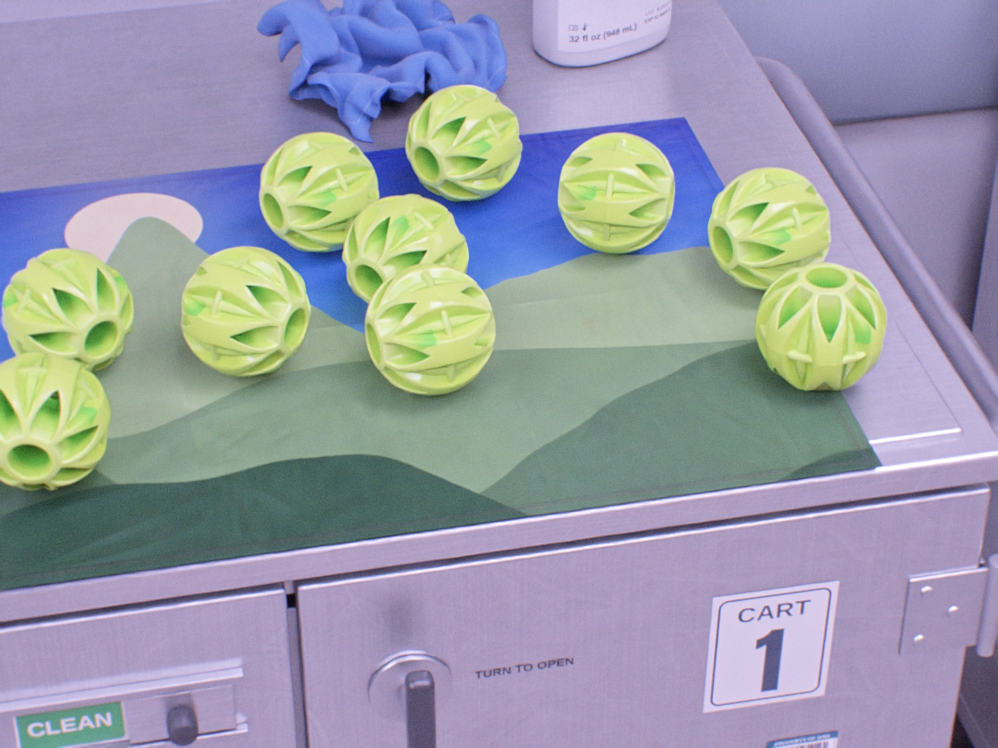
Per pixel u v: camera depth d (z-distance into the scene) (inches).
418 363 48.99
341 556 47.03
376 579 47.77
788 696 52.50
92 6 68.98
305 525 47.08
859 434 49.55
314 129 60.60
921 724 54.07
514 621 49.30
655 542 48.83
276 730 49.68
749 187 52.77
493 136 55.80
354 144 54.76
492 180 56.36
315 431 49.69
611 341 52.45
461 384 49.80
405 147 59.81
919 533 50.36
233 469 48.61
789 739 53.36
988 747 84.17
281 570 46.90
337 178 53.79
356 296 54.00
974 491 50.04
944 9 74.56
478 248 55.70
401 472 48.51
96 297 49.64
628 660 50.73
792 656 51.76
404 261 51.90
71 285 49.47
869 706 53.31
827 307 49.45
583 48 62.91
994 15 75.11
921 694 53.46
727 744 53.03
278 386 51.06
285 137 60.26
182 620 47.27
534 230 56.37
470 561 48.14
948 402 50.84
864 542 50.16
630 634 50.28
